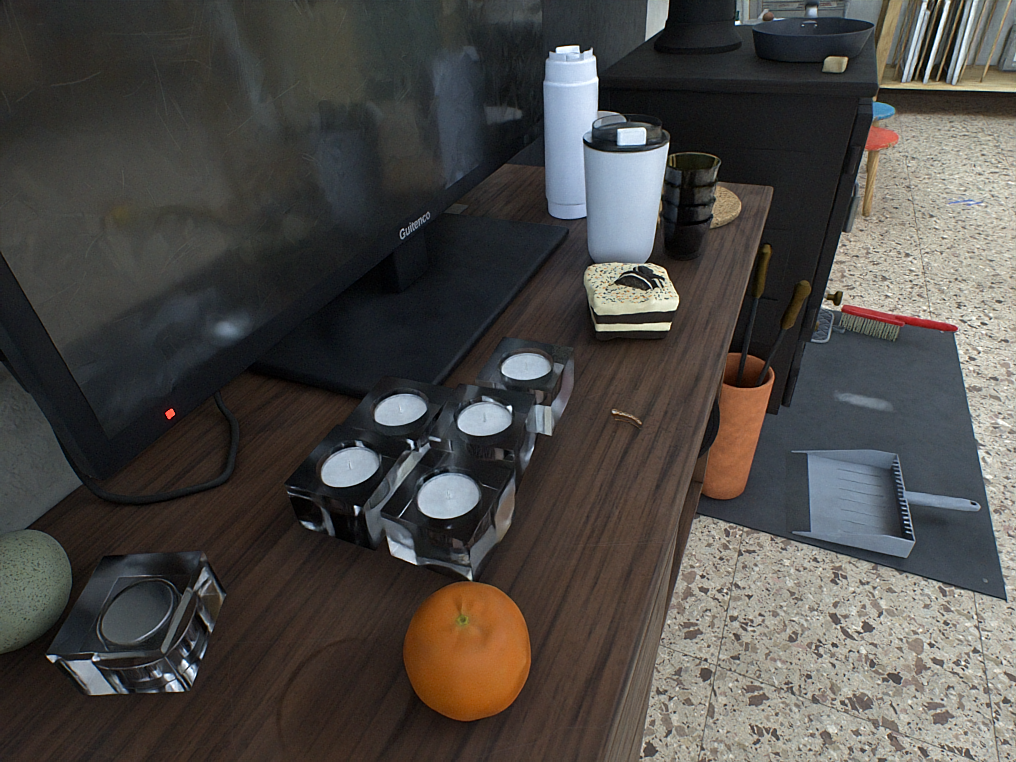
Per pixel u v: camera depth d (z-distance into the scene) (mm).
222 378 433
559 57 683
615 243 638
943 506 1213
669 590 988
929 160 2844
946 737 933
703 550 1234
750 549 1227
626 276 555
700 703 1000
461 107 650
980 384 1571
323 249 500
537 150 1159
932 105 3533
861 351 1711
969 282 1968
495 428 428
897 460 1318
